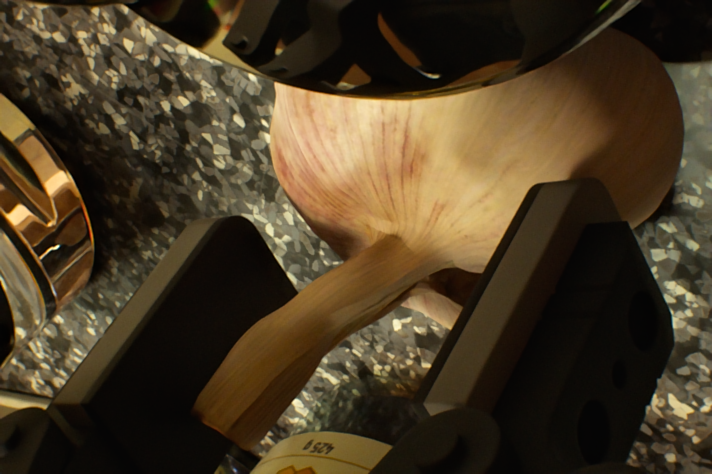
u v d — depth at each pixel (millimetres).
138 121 267
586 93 171
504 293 152
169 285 188
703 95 195
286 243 265
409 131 175
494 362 145
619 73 173
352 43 131
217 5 137
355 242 194
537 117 170
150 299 187
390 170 179
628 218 176
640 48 180
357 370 277
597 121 170
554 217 158
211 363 191
